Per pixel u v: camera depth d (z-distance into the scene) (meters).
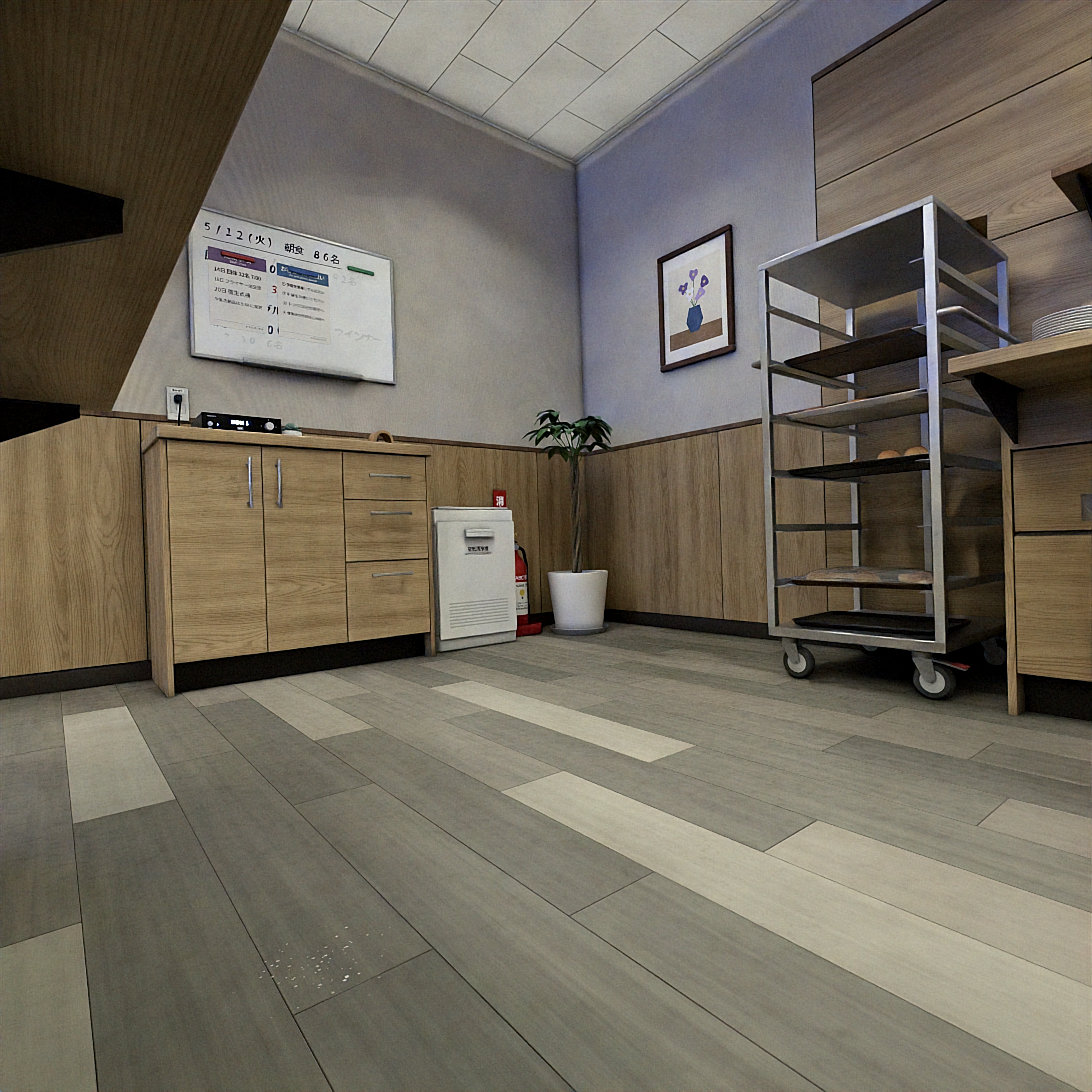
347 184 2.724
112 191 0.467
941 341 1.747
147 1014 0.608
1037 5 1.911
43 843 0.979
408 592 2.461
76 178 0.450
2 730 1.631
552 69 2.846
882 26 2.261
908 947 0.672
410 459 2.475
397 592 2.432
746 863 0.855
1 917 0.780
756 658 2.283
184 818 1.056
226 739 1.505
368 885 0.829
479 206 3.149
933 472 1.599
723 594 2.863
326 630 2.259
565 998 0.613
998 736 1.344
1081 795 1.036
